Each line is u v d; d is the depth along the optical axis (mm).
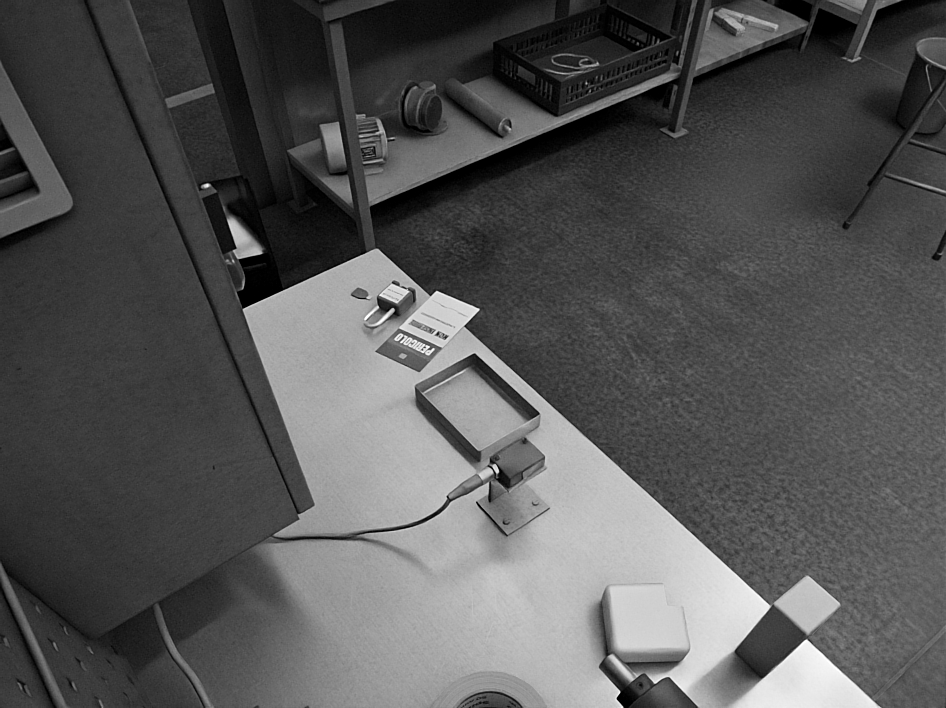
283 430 541
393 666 676
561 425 838
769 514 1820
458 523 763
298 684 666
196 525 551
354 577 727
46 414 403
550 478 796
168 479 498
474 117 2436
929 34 3328
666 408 2012
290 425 836
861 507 1834
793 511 1826
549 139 2770
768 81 3039
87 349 391
